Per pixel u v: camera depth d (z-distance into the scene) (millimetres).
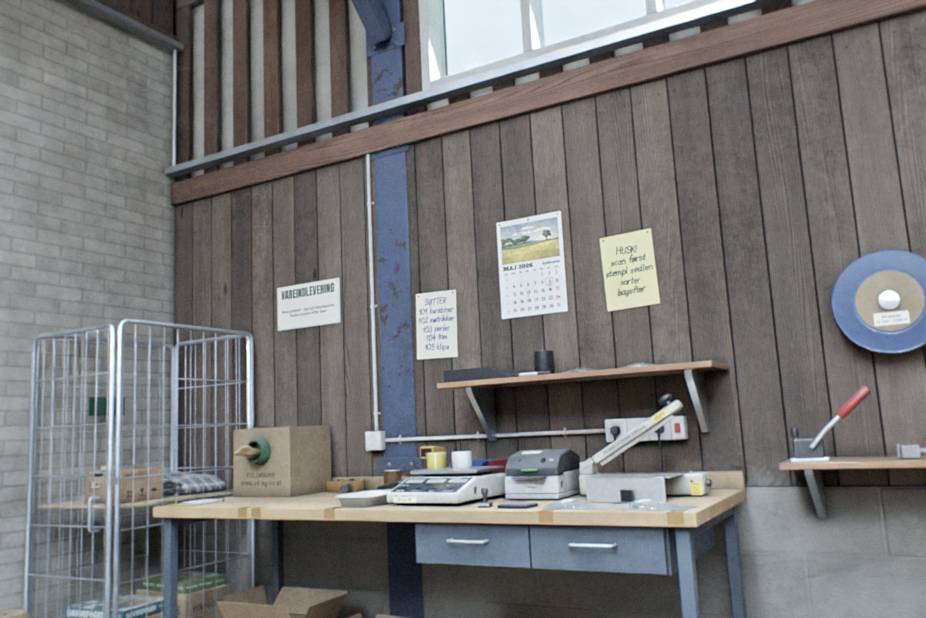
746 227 2868
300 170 3969
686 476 2555
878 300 2557
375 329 3657
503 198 3398
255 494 3466
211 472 4090
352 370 3699
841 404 2650
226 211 4242
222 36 4483
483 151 3467
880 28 2716
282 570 3687
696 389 2749
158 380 4221
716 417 2849
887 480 2560
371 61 3842
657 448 2944
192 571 3873
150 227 4294
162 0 4583
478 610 3240
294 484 3397
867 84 2717
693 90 3022
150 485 3458
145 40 4415
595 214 3170
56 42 3927
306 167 3949
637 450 2981
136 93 4318
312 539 3712
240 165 4188
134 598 3550
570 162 3250
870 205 2671
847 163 2728
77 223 3910
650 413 2972
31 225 3699
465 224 3474
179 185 4416
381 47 3812
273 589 3665
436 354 3471
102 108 4116
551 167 3292
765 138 2870
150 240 4283
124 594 3656
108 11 4135
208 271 4261
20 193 3671
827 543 2627
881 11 2696
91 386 3872
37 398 3543
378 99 3791
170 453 4157
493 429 3265
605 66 3190
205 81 4447
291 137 3965
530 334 3258
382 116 3758
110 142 4134
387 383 3585
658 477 2429
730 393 2833
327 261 3849
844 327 2602
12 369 3541
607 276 3111
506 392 3283
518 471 2717
